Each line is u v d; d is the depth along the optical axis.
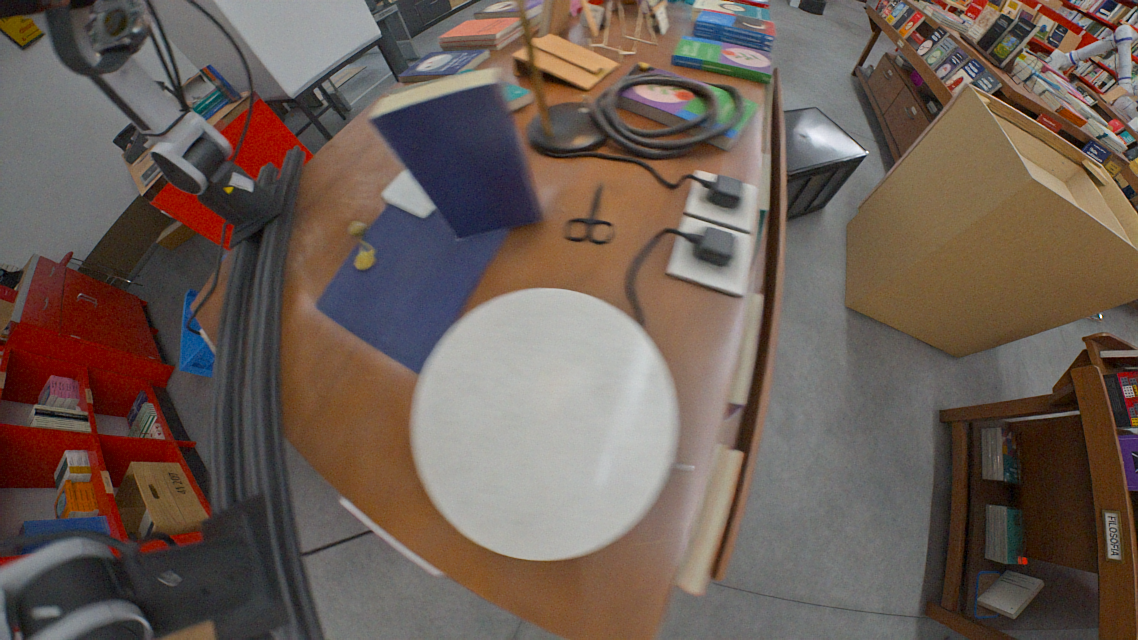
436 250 0.340
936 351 1.039
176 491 0.628
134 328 1.024
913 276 0.851
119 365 0.799
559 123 0.425
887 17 1.607
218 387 0.233
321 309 0.307
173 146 0.213
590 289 0.310
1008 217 0.506
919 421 0.909
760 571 0.741
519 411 0.213
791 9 3.488
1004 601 0.401
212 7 0.620
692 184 0.378
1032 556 0.442
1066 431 0.504
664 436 0.201
